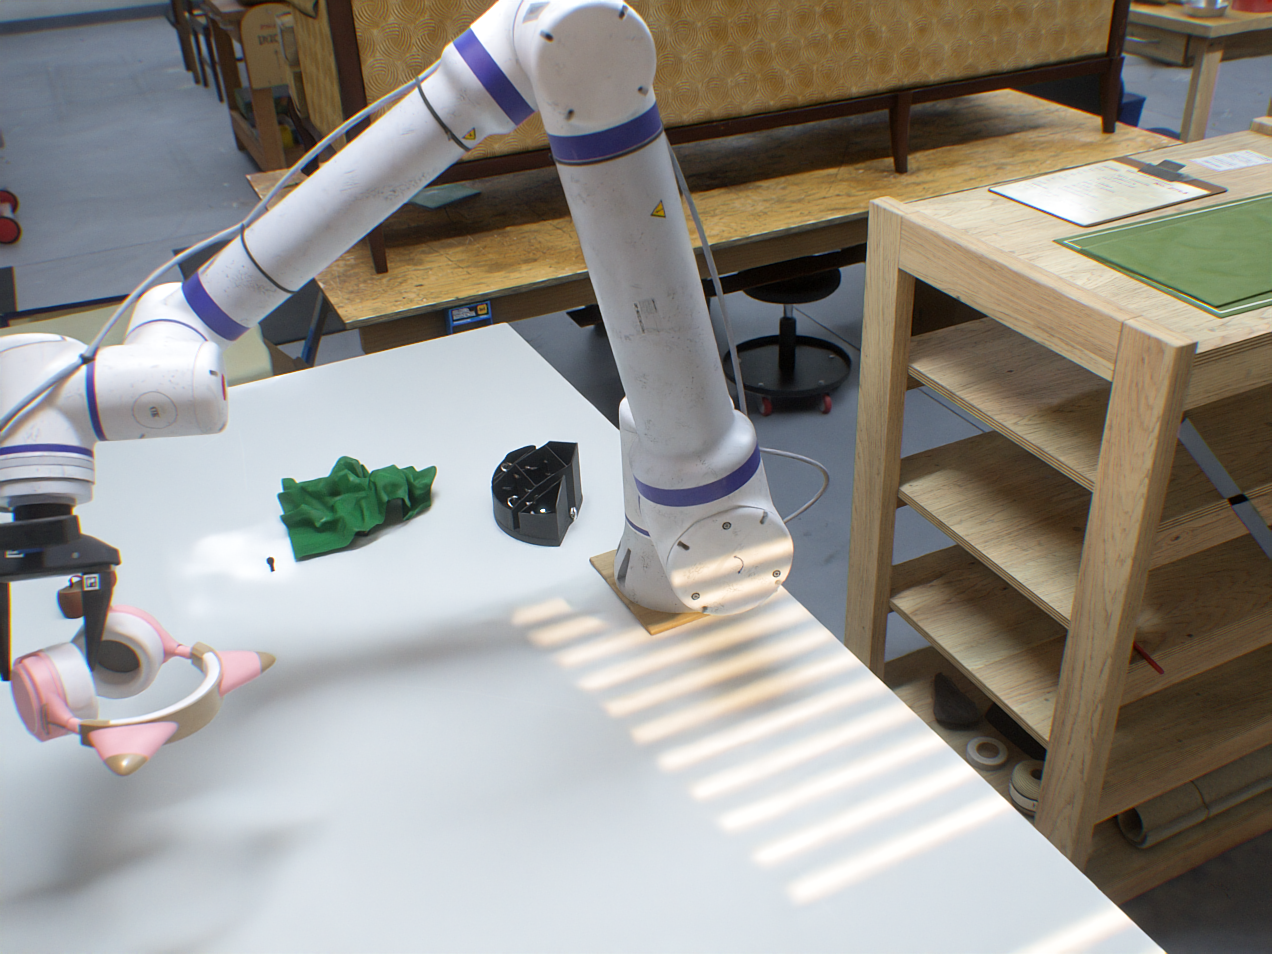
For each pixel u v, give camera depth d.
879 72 3.191
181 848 1.395
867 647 2.376
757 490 1.455
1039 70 3.403
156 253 5.135
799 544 3.104
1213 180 2.050
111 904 1.331
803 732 1.516
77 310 3.352
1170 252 1.767
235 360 2.722
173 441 2.231
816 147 3.584
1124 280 1.702
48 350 1.236
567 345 4.185
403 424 2.251
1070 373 2.009
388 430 2.234
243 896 1.333
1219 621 1.836
